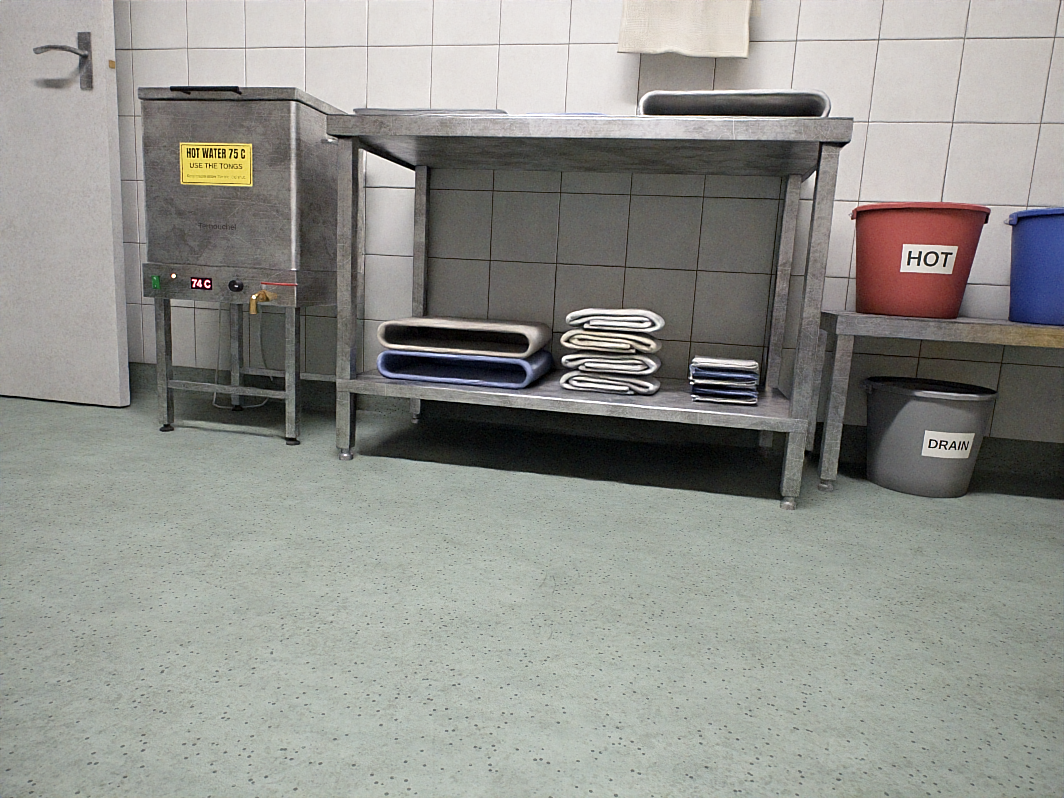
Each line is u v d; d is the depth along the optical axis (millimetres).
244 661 837
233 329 2187
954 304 1632
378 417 2244
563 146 1649
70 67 2020
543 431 2158
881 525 1453
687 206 1986
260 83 2192
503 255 2115
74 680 782
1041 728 788
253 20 2166
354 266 1661
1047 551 1352
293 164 1712
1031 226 1605
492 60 2036
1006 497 1709
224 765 663
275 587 1032
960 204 1550
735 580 1142
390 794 638
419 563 1143
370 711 755
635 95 1970
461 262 2145
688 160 1747
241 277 1778
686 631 966
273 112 1700
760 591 1106
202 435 1897
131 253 2377
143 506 1336
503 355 1680
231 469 1603
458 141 1657
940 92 1816
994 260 1848
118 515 1284
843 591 1122
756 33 1884
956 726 784
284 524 1283
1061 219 1546
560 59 1997
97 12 1977
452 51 2056
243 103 1712
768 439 1974
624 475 1725
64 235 2108
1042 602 1120
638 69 1959
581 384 1698
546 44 2000
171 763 662
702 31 1810
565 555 1208
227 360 2363
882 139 1860
